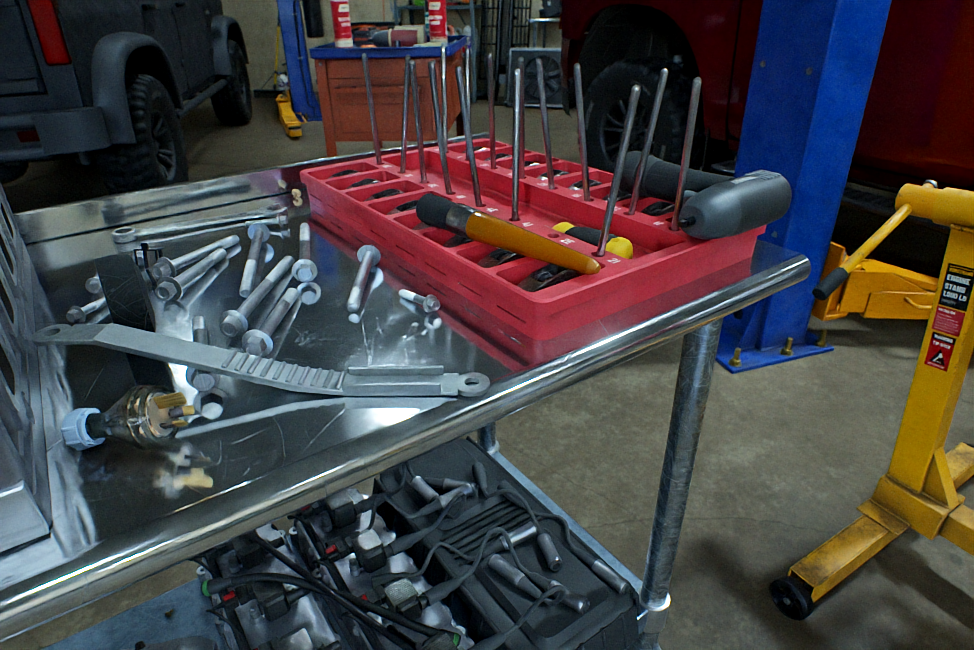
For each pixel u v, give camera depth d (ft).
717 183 2.046
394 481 3.715
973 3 6.455
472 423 1.465
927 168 7.448
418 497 3.543
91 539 1.091
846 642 3.983
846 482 5.294
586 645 2.779
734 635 4.055
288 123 18.110
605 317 1.809
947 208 3.710
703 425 6.031
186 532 1.136
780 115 6.225
